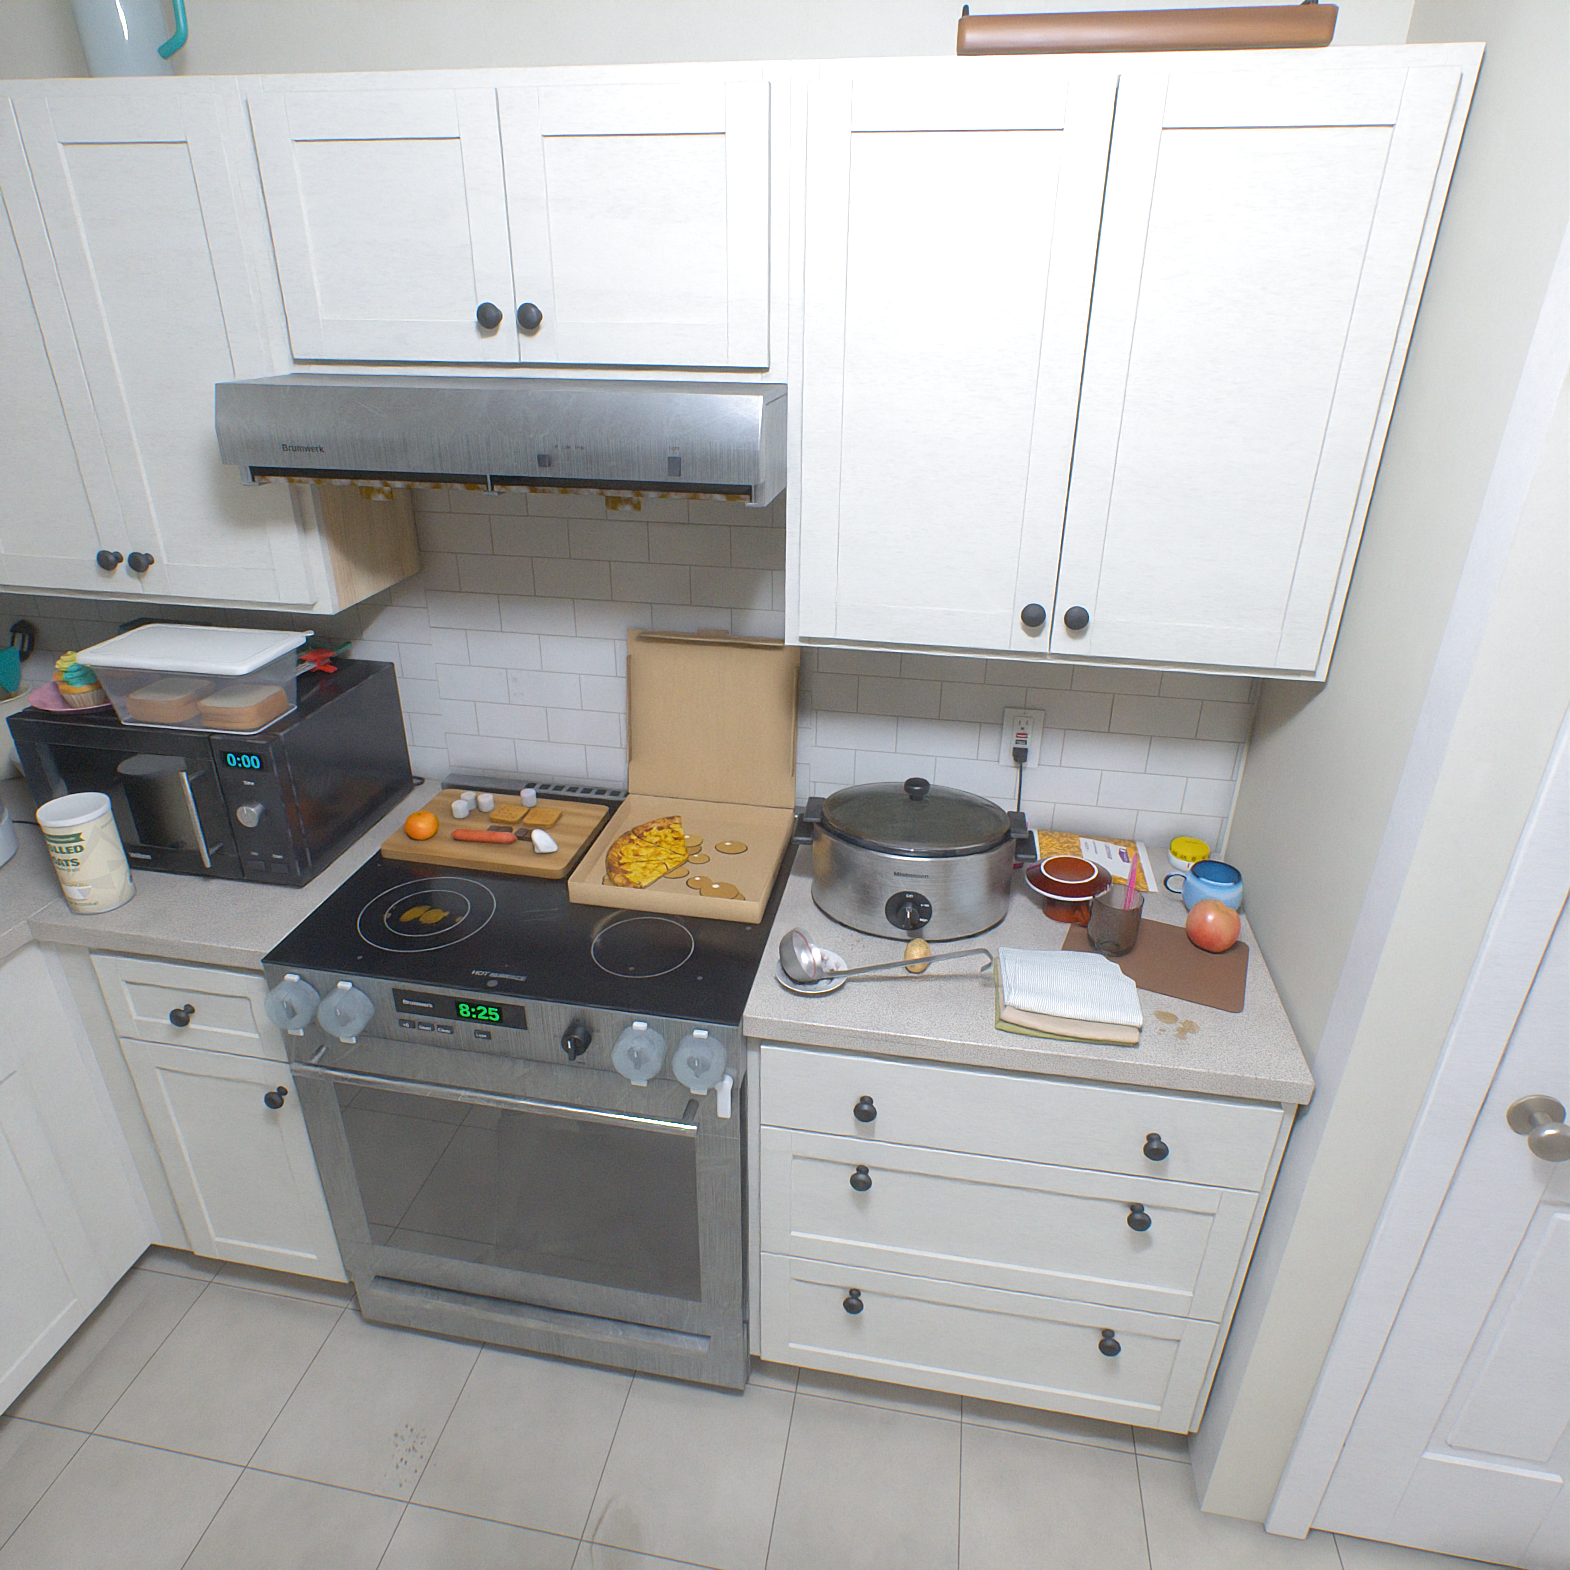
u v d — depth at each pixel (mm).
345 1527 1635
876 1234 1608
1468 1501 1549
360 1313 1980
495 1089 1575
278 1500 1670
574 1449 1750
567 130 1280
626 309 1366
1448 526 1113
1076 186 1208
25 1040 1684
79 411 1565
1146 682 1765
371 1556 1598
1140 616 1415
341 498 1653
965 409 1343
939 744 1883
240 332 1466
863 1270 1637
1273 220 1193
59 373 1545
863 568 1457
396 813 1982
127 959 1643
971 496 1389
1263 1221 1498
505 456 1302
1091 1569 1592
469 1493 1683
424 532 1889
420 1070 1587
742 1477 1712
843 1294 1682
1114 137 1180
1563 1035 1190
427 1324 1888
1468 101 1125
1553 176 964
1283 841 1564
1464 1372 1454
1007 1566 1594
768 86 1222
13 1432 1765
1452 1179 1304
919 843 1539
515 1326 1841
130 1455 1732
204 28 1603
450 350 1424
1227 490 1326
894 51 1453
